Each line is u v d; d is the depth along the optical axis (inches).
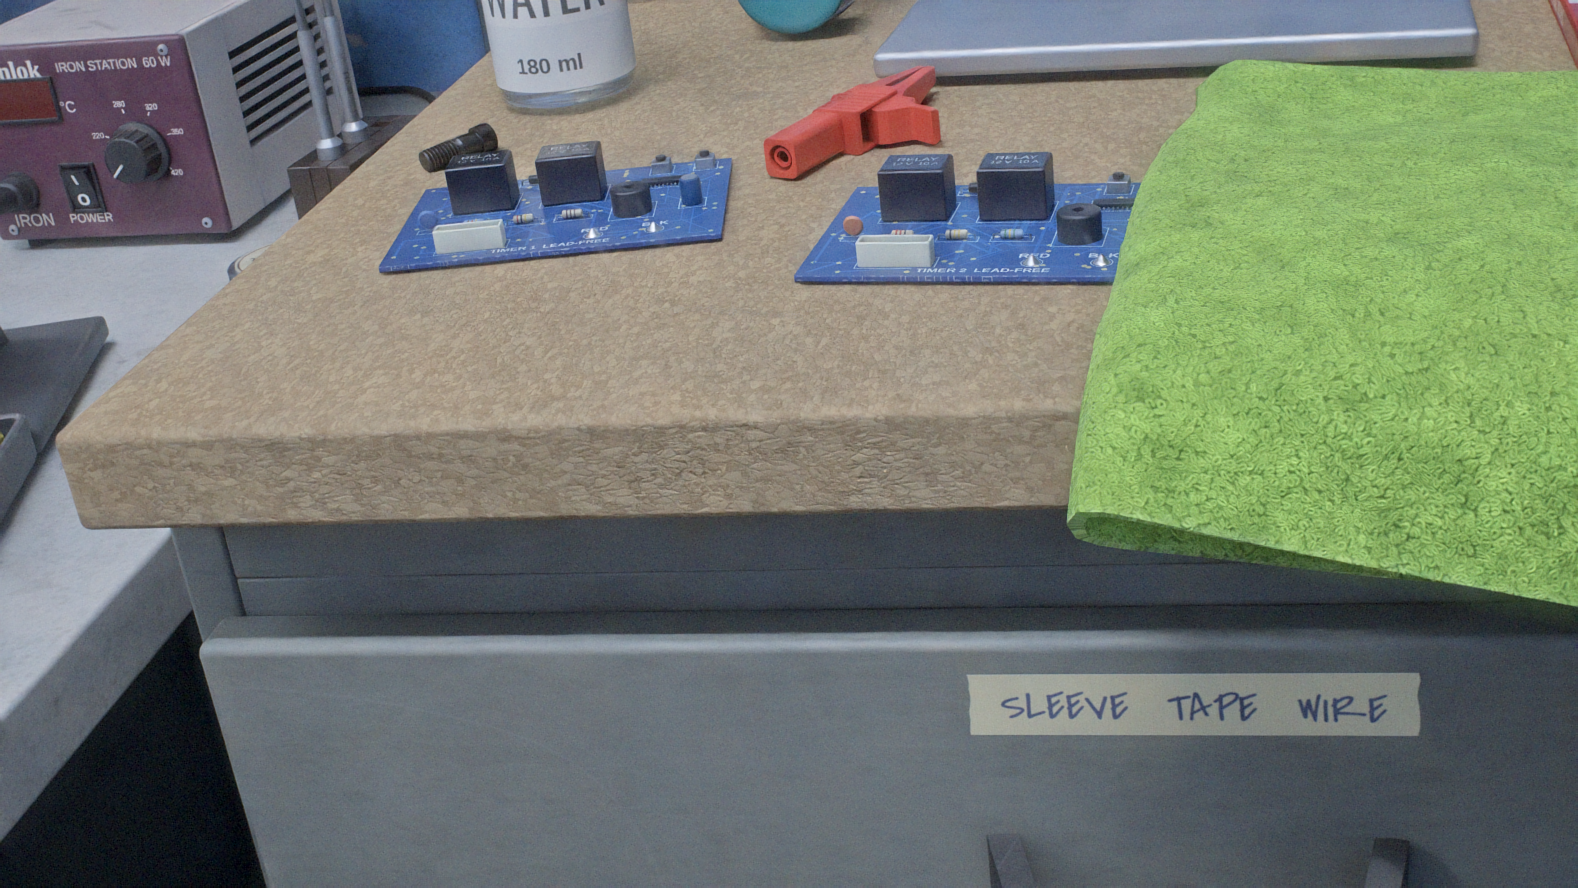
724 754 18.61
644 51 29.06
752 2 28.34
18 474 23.67
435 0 40.59
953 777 18.27
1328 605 17.47
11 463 23.48
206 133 31.70
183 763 27.95
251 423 17.47
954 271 18.64
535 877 19.73
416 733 19.14
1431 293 15.31
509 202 22.07
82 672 20.58
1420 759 17.31
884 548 18.14
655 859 19.35
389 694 18.98
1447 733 17.14
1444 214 16.51
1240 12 24.93
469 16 40.62
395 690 18.95
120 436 17.65
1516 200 16.64
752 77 26.87
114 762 26.09
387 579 19.29
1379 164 17.91
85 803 25.35
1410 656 16.86
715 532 18.38
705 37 29.44
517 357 18.20
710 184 22.13
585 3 25.50
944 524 17.92
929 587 18.25
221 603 19.78
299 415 17.51
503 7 25.55
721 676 18.20
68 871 24.89
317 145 31.98
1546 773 17.15
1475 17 25.36
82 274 32.04
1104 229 19.23
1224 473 14.76
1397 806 17.57
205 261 31.91
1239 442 14.79
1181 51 24.04
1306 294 15.63
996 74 25.52
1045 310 17.75
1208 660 17.22
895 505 16.56
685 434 16.60
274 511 17.70
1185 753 17.71
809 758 18.46
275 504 17.66
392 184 24.05
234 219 32.53
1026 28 25.46
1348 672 17.03
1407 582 17.37
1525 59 23.34
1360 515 14.58
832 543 18.22
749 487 16.73
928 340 17.42
